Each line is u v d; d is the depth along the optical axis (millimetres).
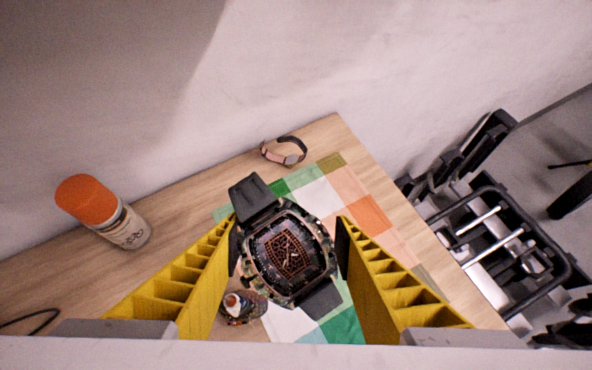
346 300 456
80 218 374
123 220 421
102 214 384
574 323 958
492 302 1161
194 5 335
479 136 1248
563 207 1220
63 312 450
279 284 154
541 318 1274
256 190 164
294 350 56
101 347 55
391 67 618
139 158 473
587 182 1135
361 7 455
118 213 408
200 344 56
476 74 853
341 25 463
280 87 504
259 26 395
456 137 1249
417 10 521
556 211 1255
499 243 1195
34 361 51
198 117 467
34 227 478
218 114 483
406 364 53
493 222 1308
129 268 479
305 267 155
